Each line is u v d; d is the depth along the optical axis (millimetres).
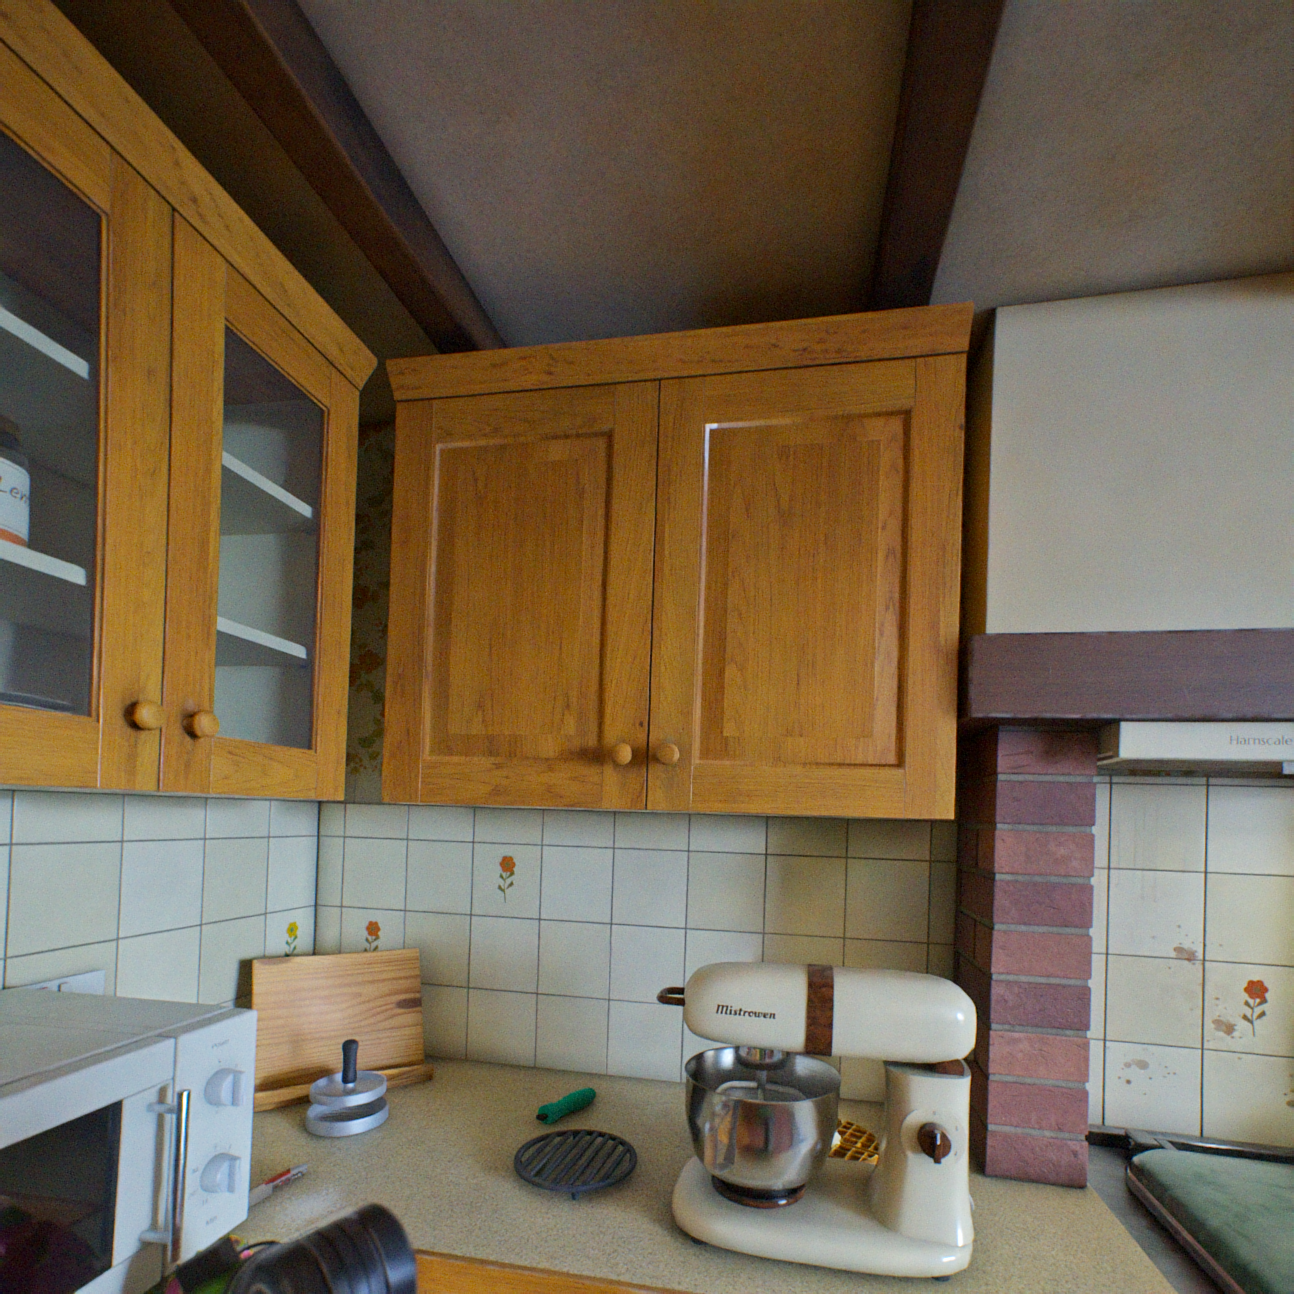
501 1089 1317
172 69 832
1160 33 757
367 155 874
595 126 870
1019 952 1037
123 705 775
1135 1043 1229
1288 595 1053
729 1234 826
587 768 1111
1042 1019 1029
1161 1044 1219
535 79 820
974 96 756
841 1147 1095
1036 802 1036
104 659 753
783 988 869
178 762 844
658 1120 1204
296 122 806
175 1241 712
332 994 1346
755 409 1069
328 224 1030
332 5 759
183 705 848
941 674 1012
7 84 659
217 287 885
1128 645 943
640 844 1401
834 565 1044
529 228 1020
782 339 1041
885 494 1034
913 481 1023
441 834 1482
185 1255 775
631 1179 1004
